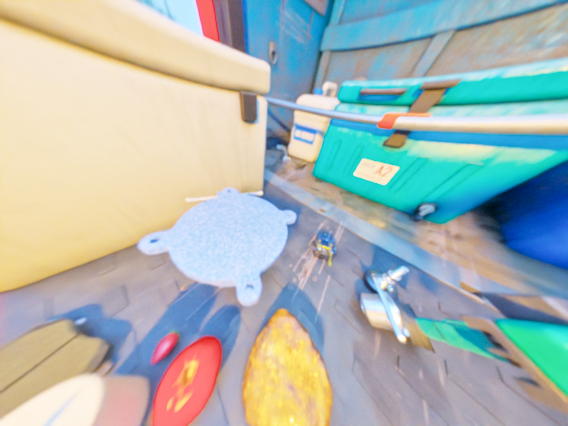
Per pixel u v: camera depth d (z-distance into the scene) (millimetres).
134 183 315
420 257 465
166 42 266
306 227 498
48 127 240
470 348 212
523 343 165
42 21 216
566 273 499
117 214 326
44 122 237
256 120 419
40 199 267
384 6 871
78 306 295
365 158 642
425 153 540
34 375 234
